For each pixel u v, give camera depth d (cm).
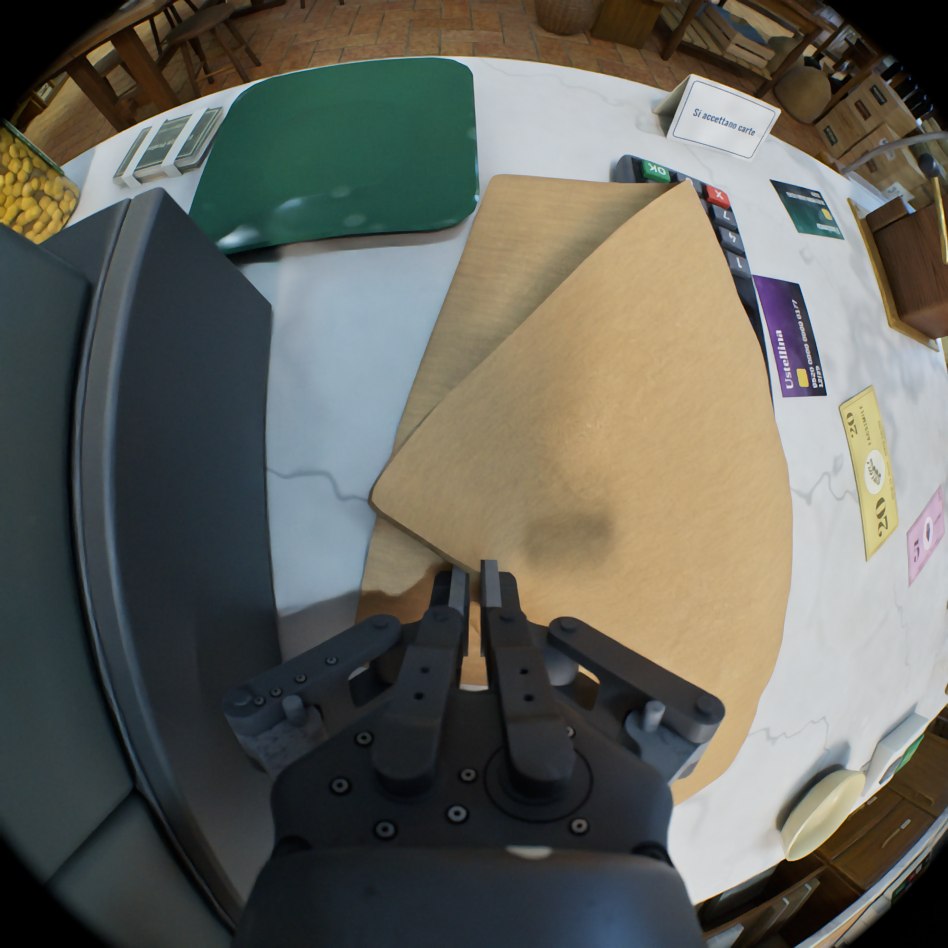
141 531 8.4
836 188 21.7
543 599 16.7
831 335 20.9
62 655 5.6
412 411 17.5
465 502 16.0
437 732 6.8
